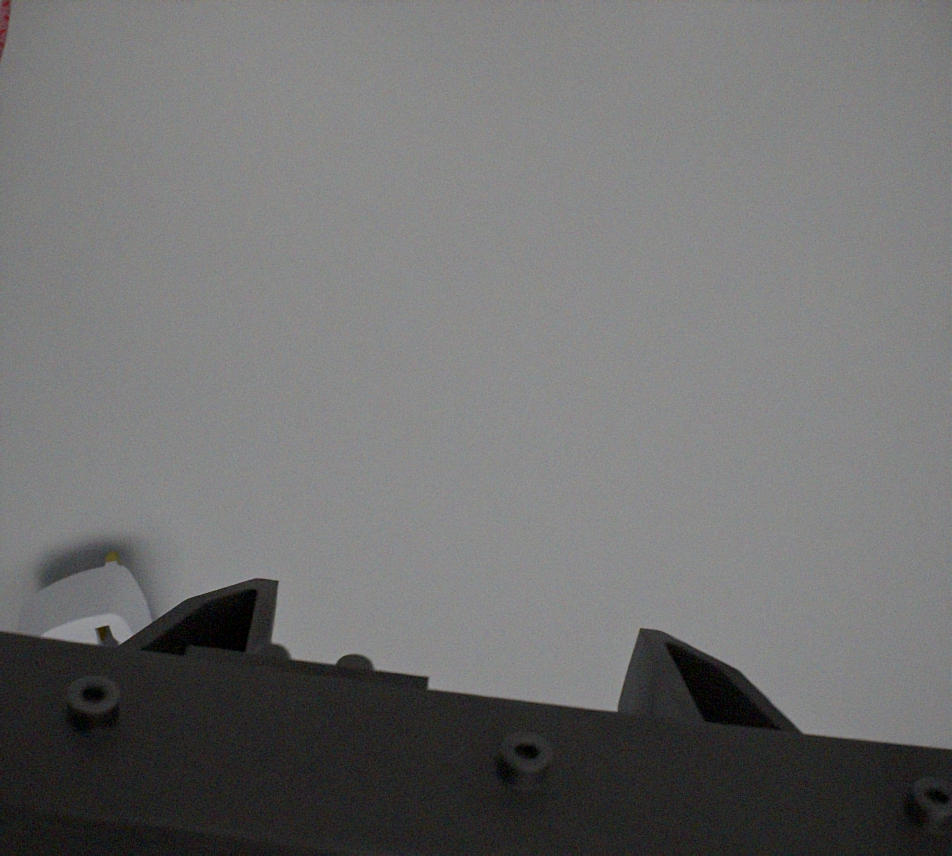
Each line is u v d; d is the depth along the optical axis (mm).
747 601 543
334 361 507
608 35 463
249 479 525
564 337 503
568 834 141
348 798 141
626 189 482
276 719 147
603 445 519
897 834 147
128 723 144
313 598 544
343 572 540
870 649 551
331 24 462
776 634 549
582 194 483
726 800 147
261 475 525
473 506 529
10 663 147
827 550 534
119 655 150
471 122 474
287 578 541
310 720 148
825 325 500
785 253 490
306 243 491
